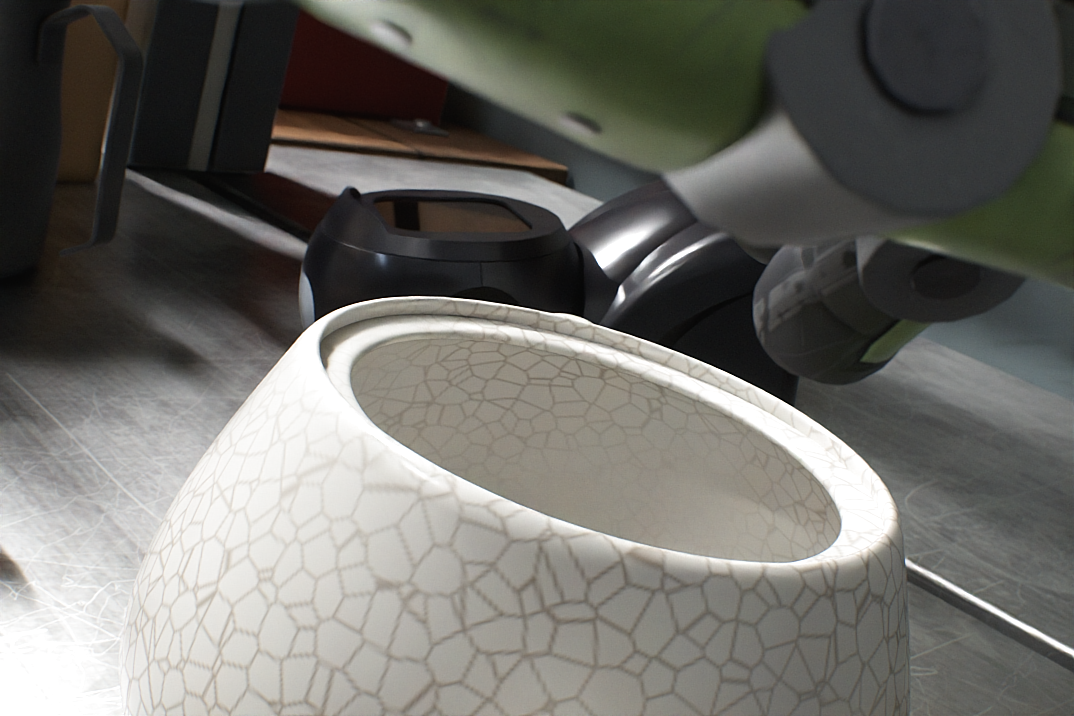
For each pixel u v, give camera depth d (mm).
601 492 256
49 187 425
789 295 110
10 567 249
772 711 148
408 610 144
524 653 141
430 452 249
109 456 312
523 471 256
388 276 330
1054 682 325
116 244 497
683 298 353
